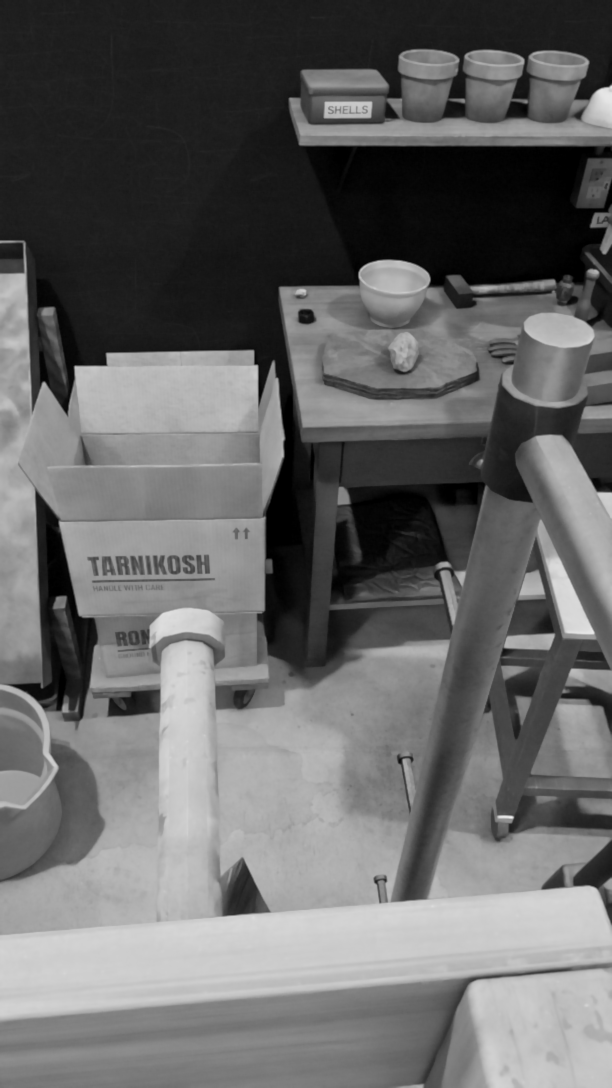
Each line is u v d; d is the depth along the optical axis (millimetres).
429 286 2124
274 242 2060
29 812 1702
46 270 2052
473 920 233
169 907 271
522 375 409
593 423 1718
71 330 2165
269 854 1847
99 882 1788
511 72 1676
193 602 1799
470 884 1811
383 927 231
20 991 216
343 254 2098
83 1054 235
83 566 1710
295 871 1820
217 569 1739
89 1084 254
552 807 1953
